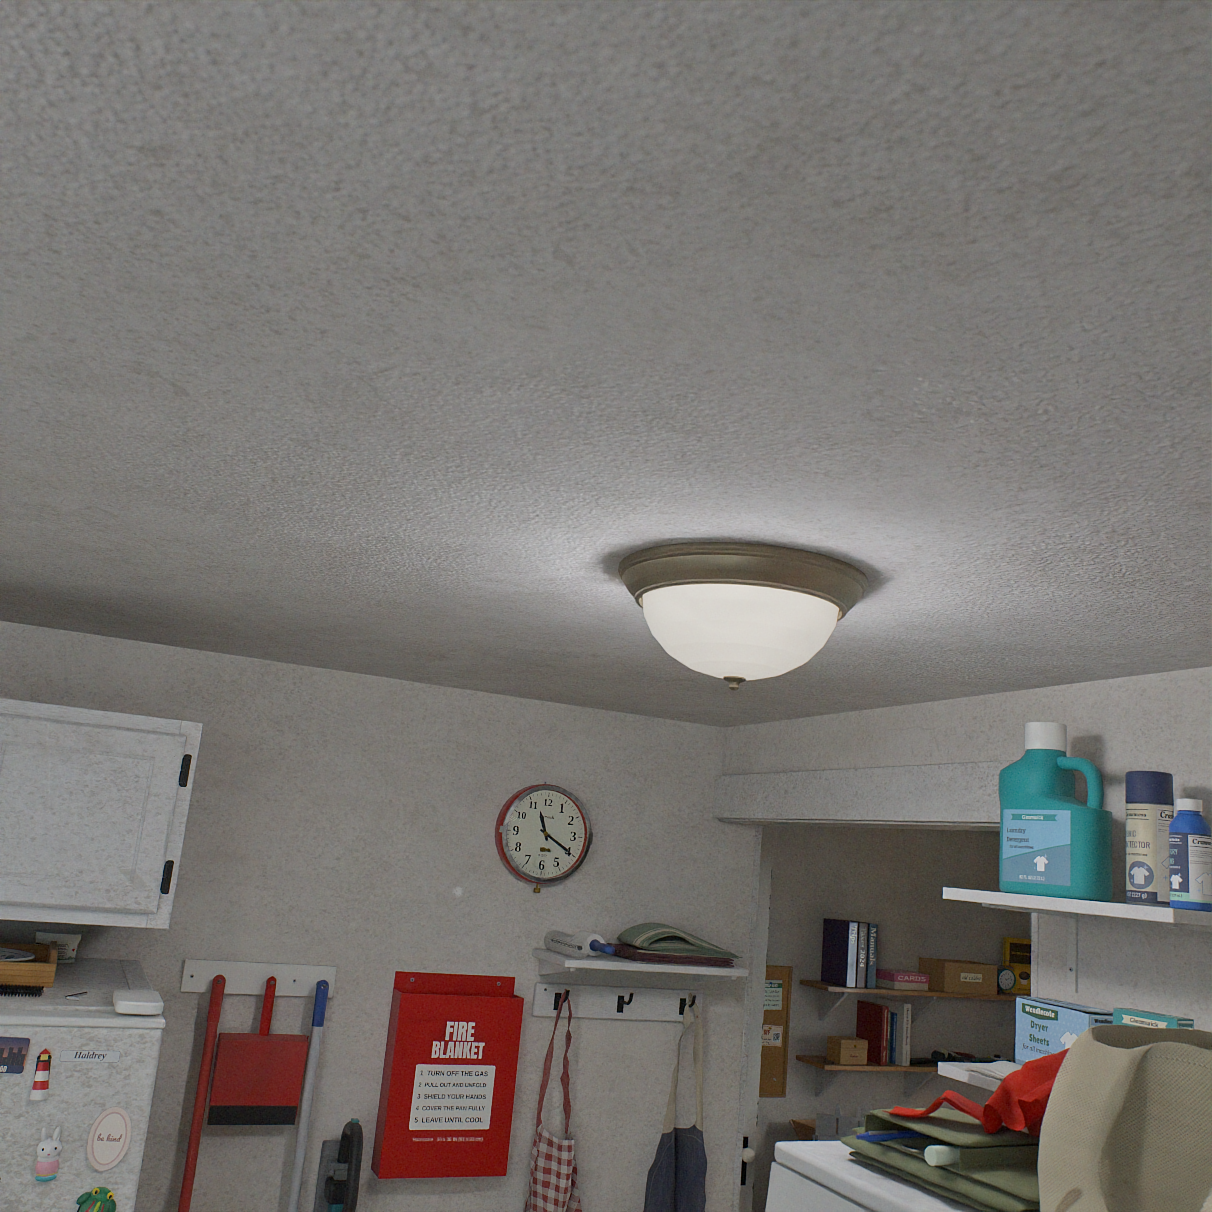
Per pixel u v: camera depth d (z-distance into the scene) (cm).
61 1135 169.9
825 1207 111.4
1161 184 61.7
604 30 54.1
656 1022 297.4
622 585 164.0
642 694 270.4
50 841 196.7
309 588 186.3
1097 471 103.6
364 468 122.4
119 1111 173.1
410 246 75.5
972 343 81.6
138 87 61.6
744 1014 307.7
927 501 116.0
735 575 138.1
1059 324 77.7
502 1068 271.3
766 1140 492.1
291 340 91.9
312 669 276.2
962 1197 103.4
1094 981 191.0
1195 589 138.5
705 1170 284.7
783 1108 497.8
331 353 93.7
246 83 60.4
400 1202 264.8
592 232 71.7
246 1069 249.0
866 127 59.3
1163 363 81.9
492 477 121.3
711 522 129.9
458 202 69.8
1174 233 66.0
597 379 93.8
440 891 280.1
